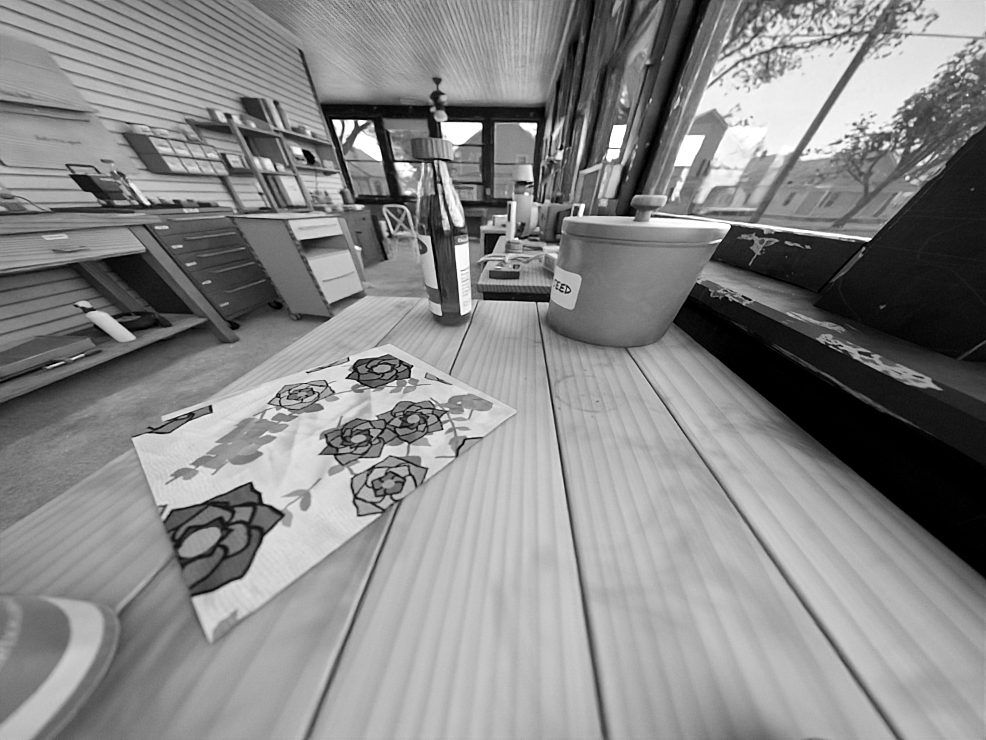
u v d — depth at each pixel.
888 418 0.214
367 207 6.137
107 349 1.349
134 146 1.721
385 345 0.352
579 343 0.370
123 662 0.114
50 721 0.091
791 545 0.157
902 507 0.218
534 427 0.234
